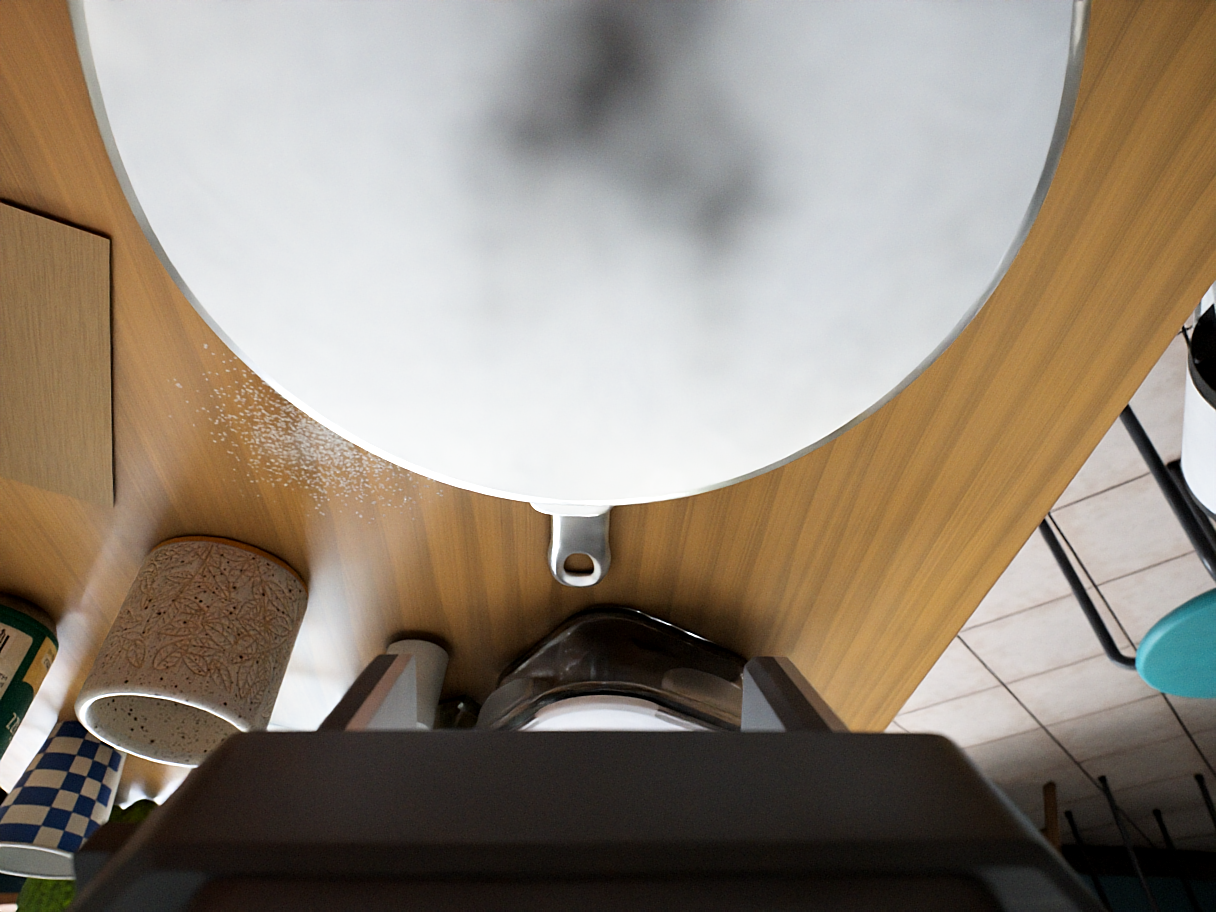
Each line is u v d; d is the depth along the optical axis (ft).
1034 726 7.067
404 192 0.537
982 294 0.581
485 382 0.635
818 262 0.564
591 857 0.259
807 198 0.534
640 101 0.496
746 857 0.262
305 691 1.712
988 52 0.474
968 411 1.069
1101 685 6.501
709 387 0.634
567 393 0.640
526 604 1.446
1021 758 7.567
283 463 1.179
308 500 1.241
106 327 0.989
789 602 1.418
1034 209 0.540
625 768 0.304
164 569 1.266
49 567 1.394
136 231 0.897
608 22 0.468
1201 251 0.880
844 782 0.299
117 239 0.905
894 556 1.310
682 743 0.323
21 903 1.980
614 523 1.265
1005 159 0.516
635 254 0.562
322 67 0.486
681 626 1.488
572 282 0.577
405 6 0.464
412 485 1.209
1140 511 4.888
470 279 0.577
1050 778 7.911
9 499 1.257
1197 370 1.660
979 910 0.246
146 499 1.248
